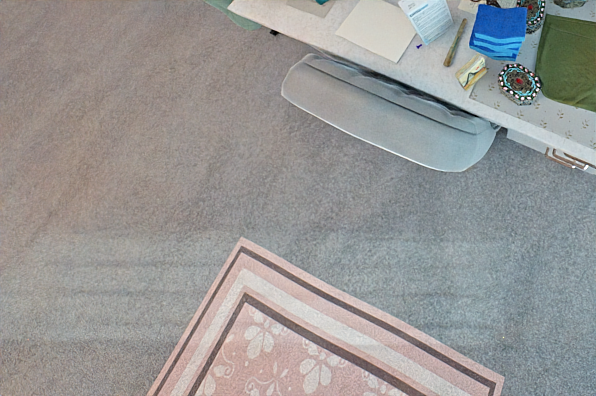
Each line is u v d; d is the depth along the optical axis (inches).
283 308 41.61
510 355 39.28
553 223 45.45
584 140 22.47
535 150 49.90
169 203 47.62
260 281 42.95
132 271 43.93
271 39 59.64
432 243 44.67
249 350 39.82
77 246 45.39
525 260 43.57
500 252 44.04
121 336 40.86
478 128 24.70
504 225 45.46
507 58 24.63
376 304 41.77
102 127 52.92
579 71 24.58
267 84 55.69
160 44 59.66
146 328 41.16
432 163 20.34
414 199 47.18
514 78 22.54
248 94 54.95
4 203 48.08
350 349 39.67
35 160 50.78
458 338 40.09
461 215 46.13
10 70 57.90
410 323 40.84
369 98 20.95
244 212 46.88
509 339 39.95
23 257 44.93
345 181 48.47
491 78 24.64
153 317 41.65
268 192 48.01
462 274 43.02
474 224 45.60
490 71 24.90
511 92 22.16
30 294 43.02
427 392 37.80
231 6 28.14
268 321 41.05
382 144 20.33
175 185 48.71
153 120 53.26
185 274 43.66
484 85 24.40
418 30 23.23
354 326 40.65
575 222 45.45
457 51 25.75
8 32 61.51
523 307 41.33
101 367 39.57
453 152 20.83
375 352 39.49
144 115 53.68
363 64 25.42
